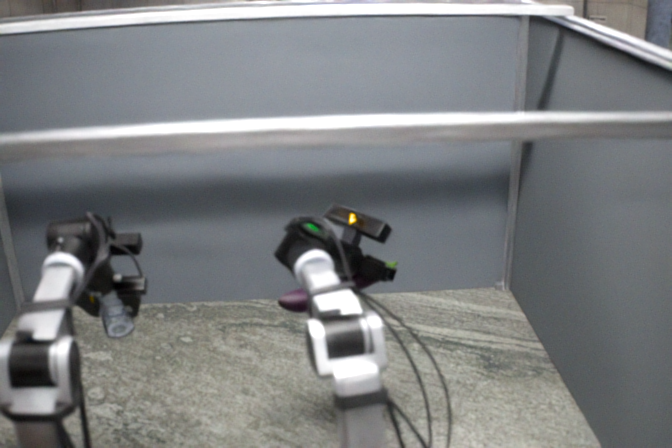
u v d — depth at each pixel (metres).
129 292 1.179
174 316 1.862
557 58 1.533
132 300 1.201
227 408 1.512
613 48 1.254
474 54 1.738
